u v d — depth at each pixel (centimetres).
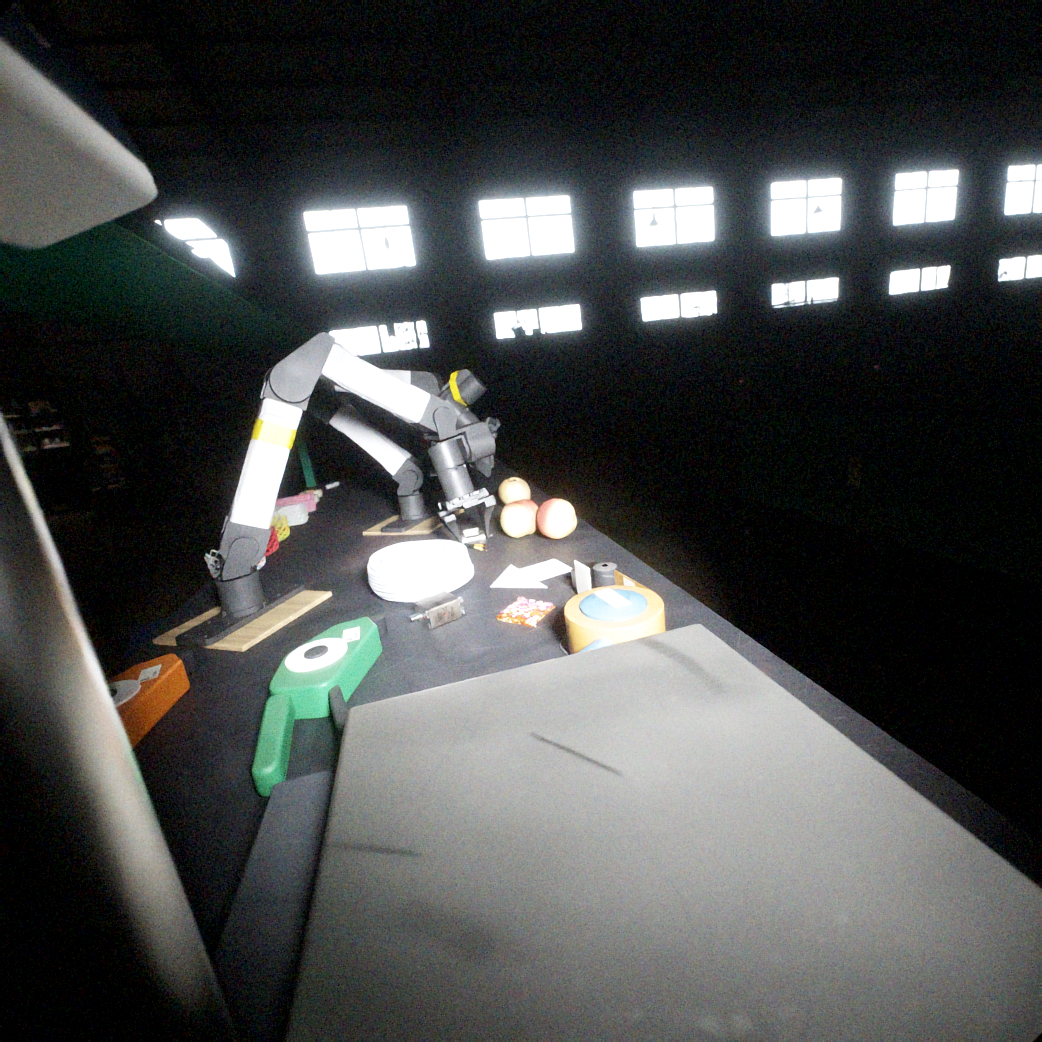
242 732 52.6
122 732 16.8
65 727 14.8
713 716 32.4
